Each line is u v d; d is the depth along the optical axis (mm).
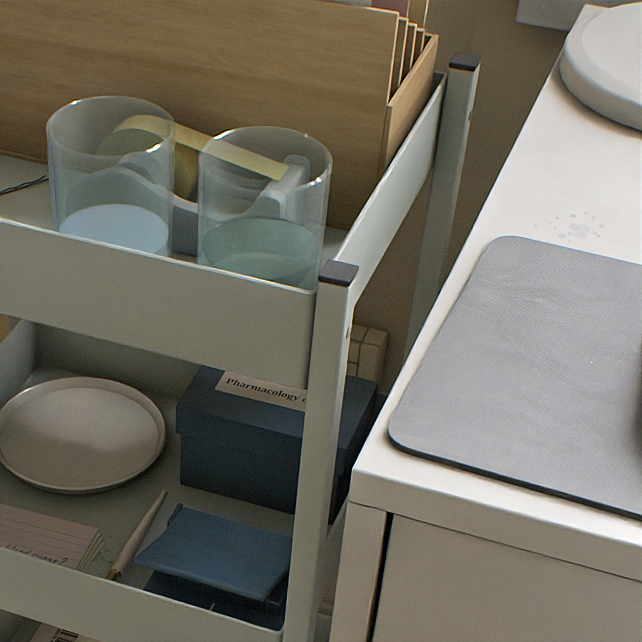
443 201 1014
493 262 731
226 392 1136
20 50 953
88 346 1261
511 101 1145
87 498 1173
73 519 1155
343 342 793
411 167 931
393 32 842
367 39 851
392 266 1291
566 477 613
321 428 838
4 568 1053
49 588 1047
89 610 1045
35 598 1062
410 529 639
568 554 607
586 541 598
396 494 623
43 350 1287
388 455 630
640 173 801
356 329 1342
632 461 620
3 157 1014
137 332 849
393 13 835
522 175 800
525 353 676
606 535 593
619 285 716
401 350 1349
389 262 1290
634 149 820
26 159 1011
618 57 854
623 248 747
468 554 635
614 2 1045
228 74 903
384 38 846
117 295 836
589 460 621
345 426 1105
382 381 1382
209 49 897
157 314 833
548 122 843
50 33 935
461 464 620
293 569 927
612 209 774
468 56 951
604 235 756
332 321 784
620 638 632
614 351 677
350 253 832
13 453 1202
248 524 1150
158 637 1033
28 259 845
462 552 635
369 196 920
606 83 839
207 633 1008
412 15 935
